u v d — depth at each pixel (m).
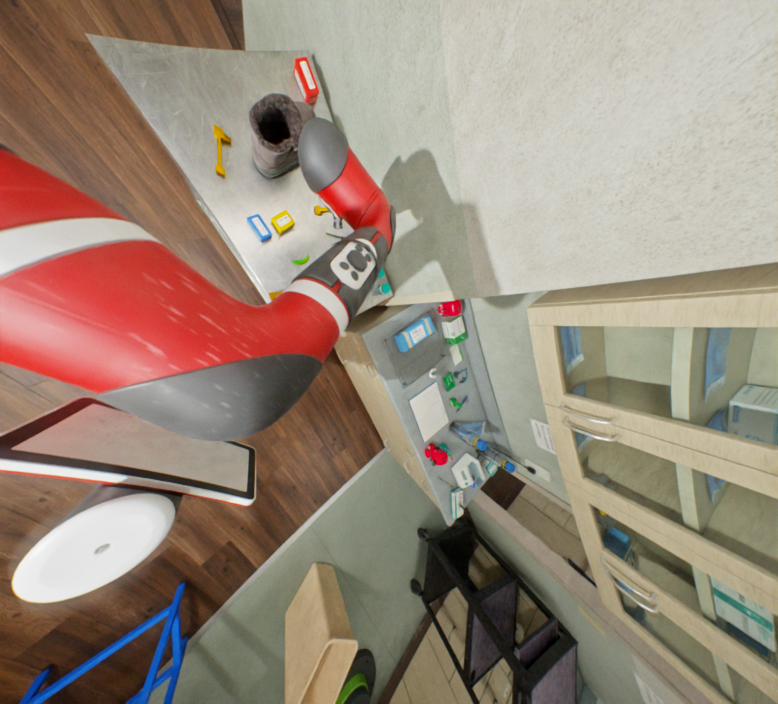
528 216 0.566
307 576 2.105
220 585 1.801
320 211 0.722
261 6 0.986
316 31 0.829
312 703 1.841
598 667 2.397
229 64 0.763
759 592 0.681
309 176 0.413
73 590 0.278
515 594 2.551
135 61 0.690
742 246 0.418
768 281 0.443
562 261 0.559
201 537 1.686
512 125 0.527
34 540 1.376
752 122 0.378
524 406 1.325
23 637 1.440
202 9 1.379
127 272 0.157
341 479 2.150
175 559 1.645
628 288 0.560
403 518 2.627
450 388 1.371
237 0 1.434
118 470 0.319
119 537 0.284
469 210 0.660
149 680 1.352
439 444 1.419
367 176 0.424
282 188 0.845
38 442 0.309
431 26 0.578
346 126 0.893
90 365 0.157
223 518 1.726
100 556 0.281
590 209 0.494
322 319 0.258
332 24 0.773
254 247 0.825
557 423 0.798
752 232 0.409
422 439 1.338
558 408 0.763
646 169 0.436
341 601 2.003
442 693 2.583
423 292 0.976
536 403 1.251
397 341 1.080
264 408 0.198
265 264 0.846
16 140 1.185
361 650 2.538
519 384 1.265
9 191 0.143
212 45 1.398
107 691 1.634
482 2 0.506
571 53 0.448
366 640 2.569
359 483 2.258
